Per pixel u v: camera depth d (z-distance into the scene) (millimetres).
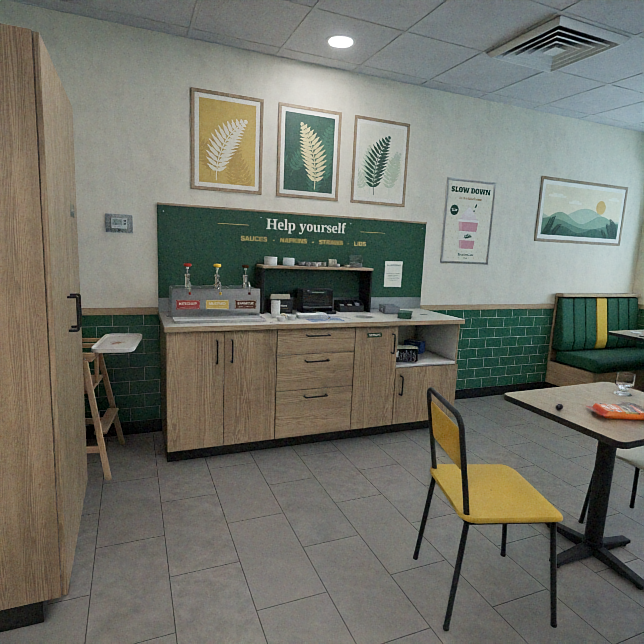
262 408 3050
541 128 4316
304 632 1700
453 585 1718
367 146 3674
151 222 3163
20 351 1517
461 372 4424
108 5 2682
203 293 3024
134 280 3183
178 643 1630
